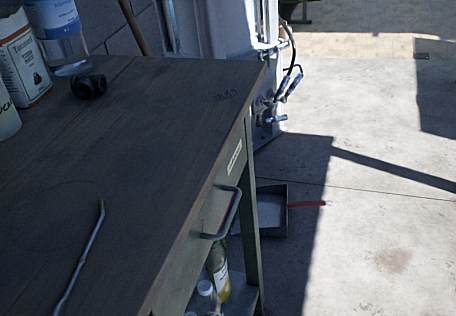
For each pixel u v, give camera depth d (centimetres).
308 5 369.9
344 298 141.5
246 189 103.0
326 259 154.7
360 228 164.5
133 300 45.6
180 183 60.1
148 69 91.9
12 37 77.0
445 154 193.7
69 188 62.1
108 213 56.9
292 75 271.1
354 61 276.6
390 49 284.4
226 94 78.8
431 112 221.2
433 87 240.4
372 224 165.5
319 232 165.1
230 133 69.2
